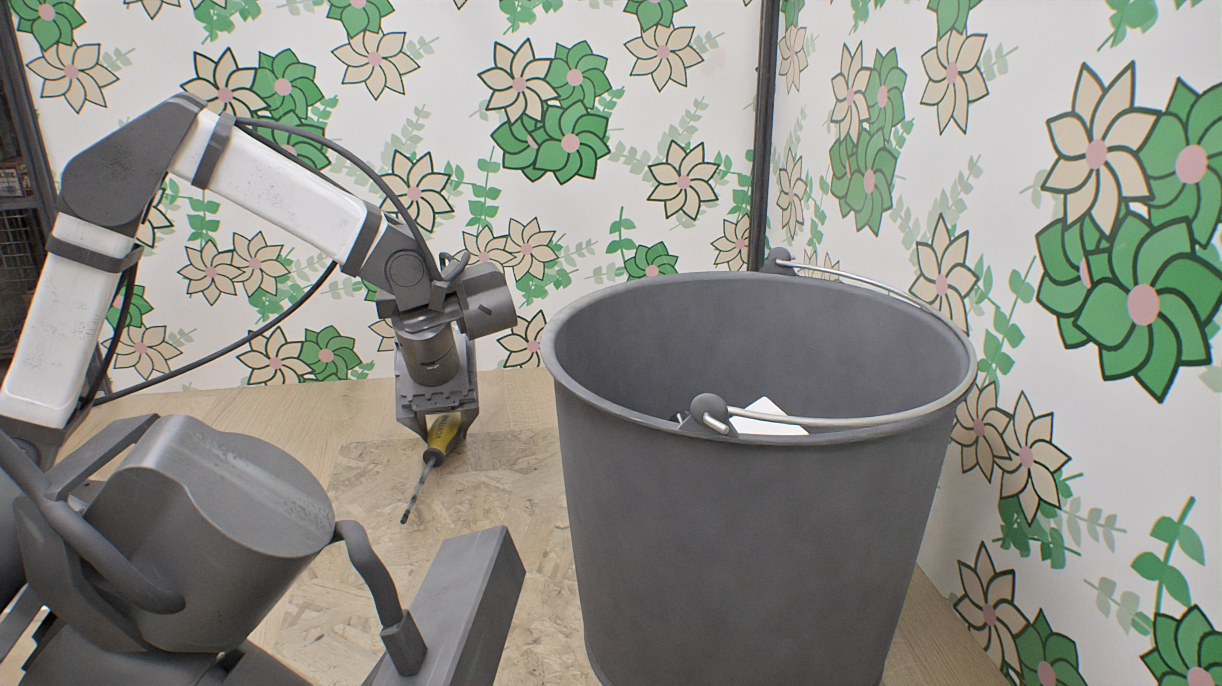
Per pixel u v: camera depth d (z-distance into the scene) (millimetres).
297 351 1082
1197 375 405
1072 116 485
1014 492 571
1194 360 406
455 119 991
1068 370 505
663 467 445
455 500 827
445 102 981
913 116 677
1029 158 529
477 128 999
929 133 654
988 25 562
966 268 615
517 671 608
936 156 646
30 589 237
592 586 549
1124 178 446
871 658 532
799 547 449
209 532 235
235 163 652
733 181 1074
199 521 235
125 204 617
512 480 862
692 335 688
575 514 541
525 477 868
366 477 870
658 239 1092
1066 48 485
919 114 667
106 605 236
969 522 632
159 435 251
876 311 618
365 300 1067
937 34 629
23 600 238
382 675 247
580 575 572
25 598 238
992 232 577
